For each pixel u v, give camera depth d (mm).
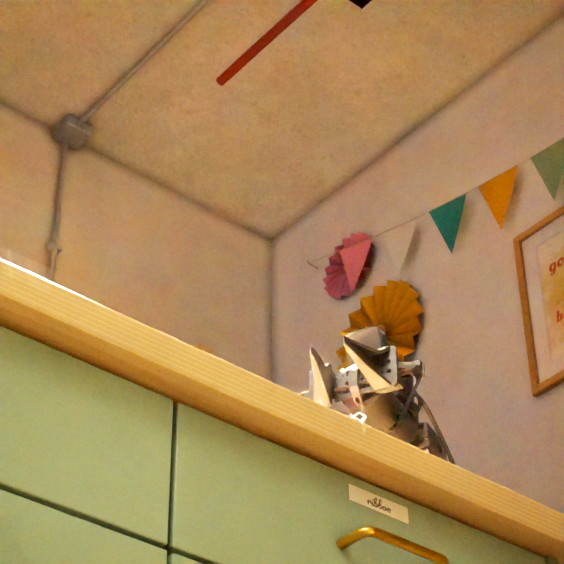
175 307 5068
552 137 4510
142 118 5067
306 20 4725
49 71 4893
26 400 1211
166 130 5113
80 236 4940
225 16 4710
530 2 4668
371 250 5036
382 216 5064
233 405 1337
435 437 1947
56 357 1255
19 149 4955
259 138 5146
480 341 4401
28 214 4834
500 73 4851
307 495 1370
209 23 4733
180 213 5325
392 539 1354
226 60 4859
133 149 5187
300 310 5237
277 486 1351
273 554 1306
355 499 1409
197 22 4729
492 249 4526
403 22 4733
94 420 1248
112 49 4818
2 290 1211
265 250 5533
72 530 1177
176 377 1302
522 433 4105
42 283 1244
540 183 4469
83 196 5043
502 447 4146
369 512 1414
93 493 1209
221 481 1308
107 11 4691
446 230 4660
